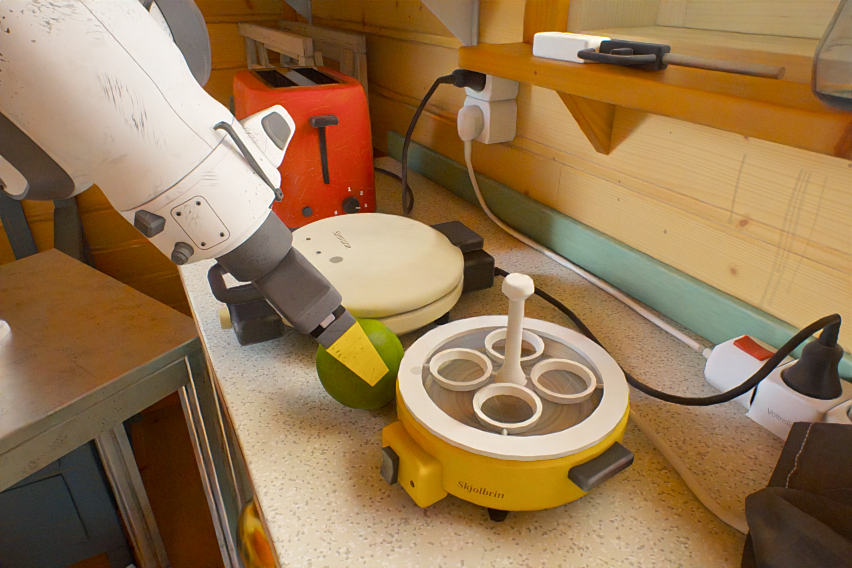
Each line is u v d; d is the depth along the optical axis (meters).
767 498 0.337
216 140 0.318
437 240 0.584
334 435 0.450
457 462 0.354
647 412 0.471
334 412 0.474
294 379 0.513
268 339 0.542
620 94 0.481
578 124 0.628
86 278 0.775
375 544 0.363
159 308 0.703
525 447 0.345
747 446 0.436
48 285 0.758
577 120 0.621
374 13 1.092
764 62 0.468
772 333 0.498
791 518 0.322
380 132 1.195
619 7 0.651
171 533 1.408
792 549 0.315
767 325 0.501
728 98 0.398
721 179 0.526
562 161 0.715
